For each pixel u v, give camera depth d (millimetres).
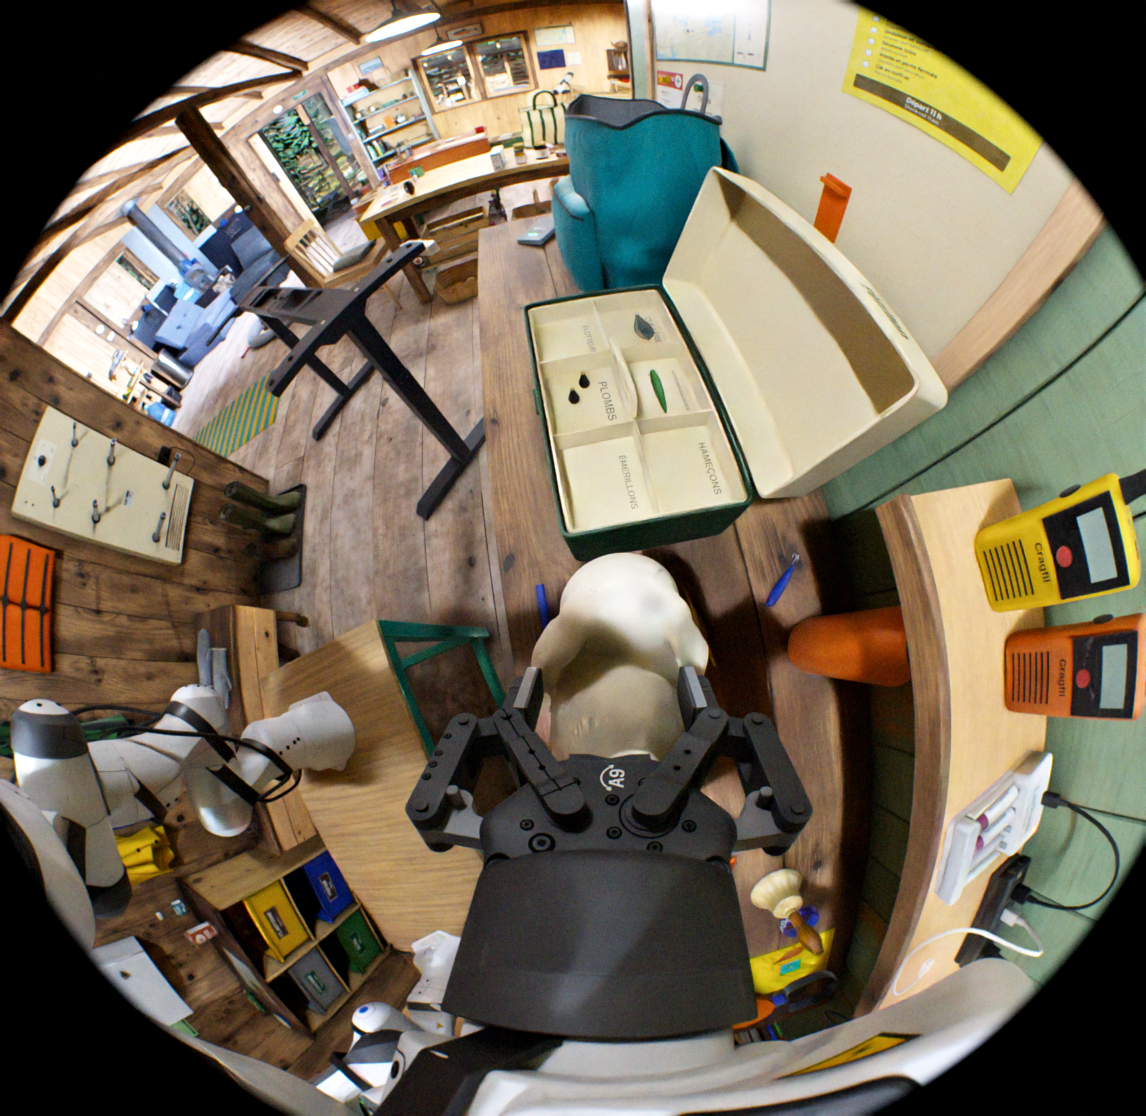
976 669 121
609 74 1261
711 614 426
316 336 600
